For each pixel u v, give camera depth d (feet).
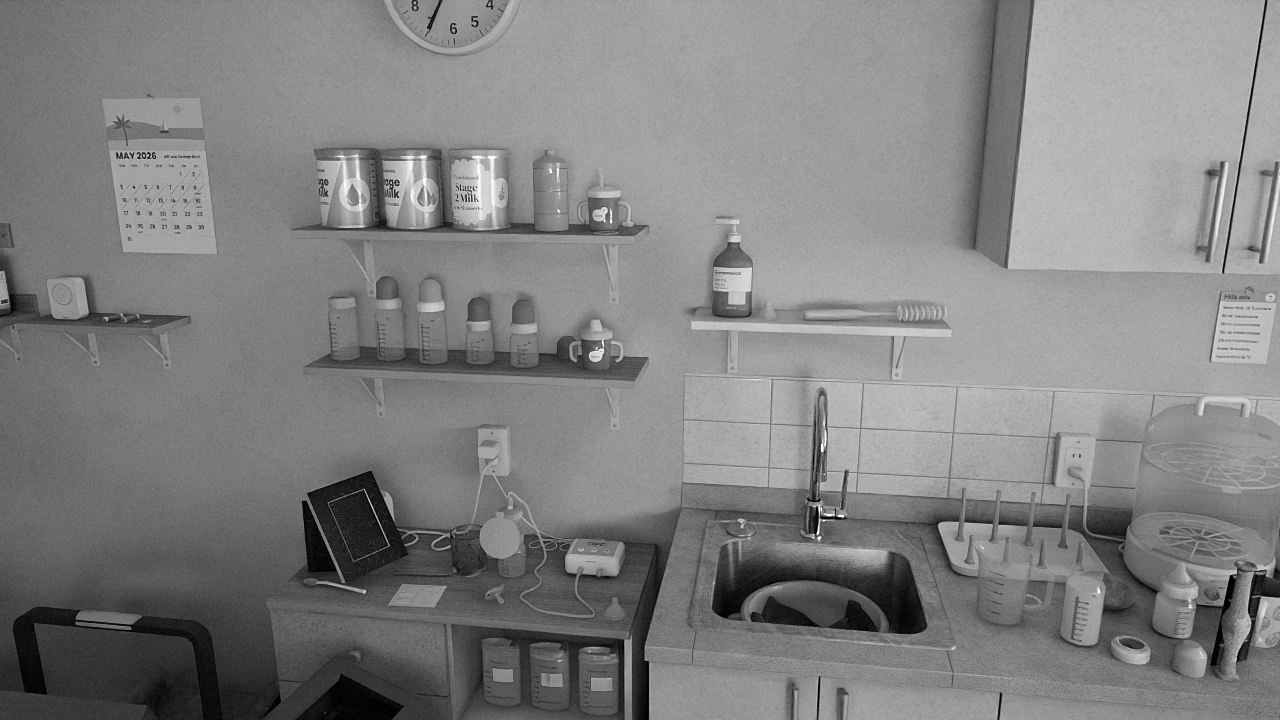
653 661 5.126
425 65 6.472
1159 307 6.097
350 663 5.896
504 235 6.007
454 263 6.804
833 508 6.393
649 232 6.515
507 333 6.875
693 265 6.523
